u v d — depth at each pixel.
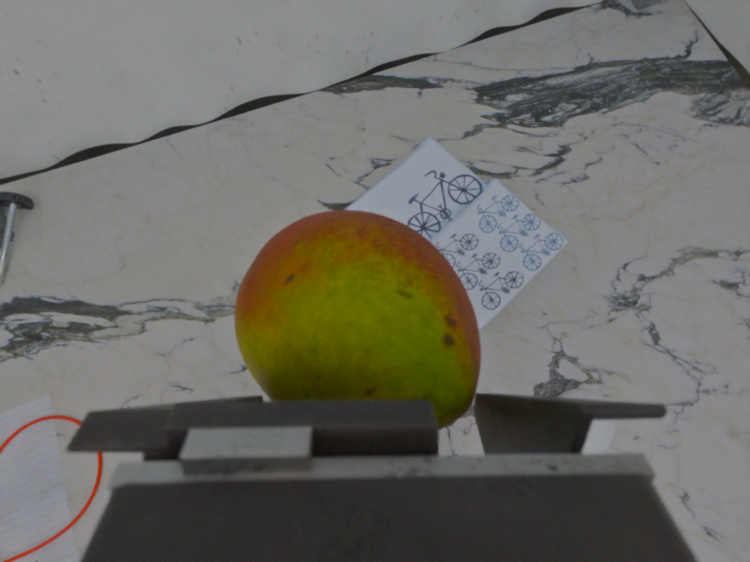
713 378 0.494
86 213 0.569
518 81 0.617
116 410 0.106
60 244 0.556
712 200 0.558
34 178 0.585
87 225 0.564
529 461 0.099
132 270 0.544
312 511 0.088
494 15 0.626
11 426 0.493
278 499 0.090
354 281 0.175
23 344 0.520
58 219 0.567
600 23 0.643
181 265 0.545
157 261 0.547
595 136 0.588
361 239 0.191
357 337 0.167
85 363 0.512
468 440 0.479
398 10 0.564
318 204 0.566
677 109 0.598
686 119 0.593
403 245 0.193
